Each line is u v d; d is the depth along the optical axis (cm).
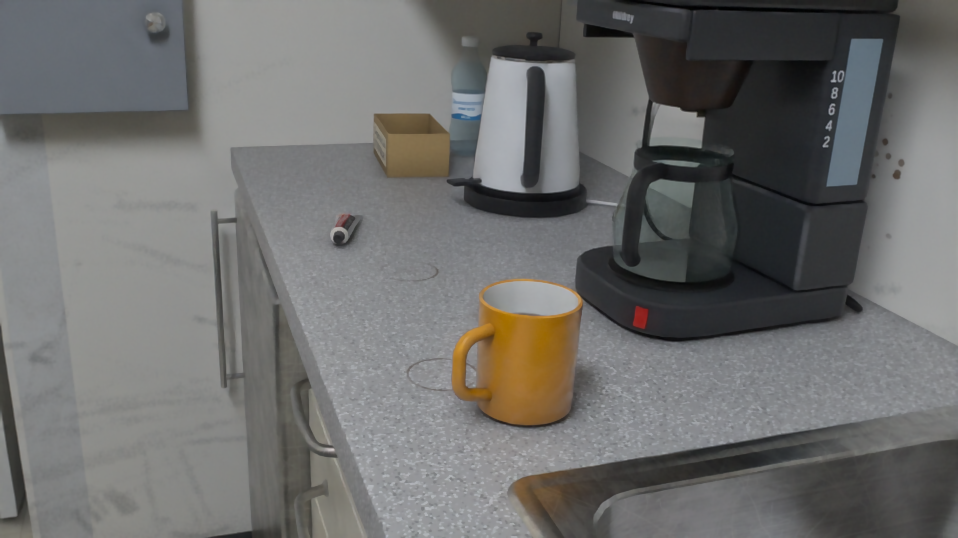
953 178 88.9
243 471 182.0
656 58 84.6
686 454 67.2
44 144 149.5
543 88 115.9
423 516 59.3
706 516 65.5
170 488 177.9
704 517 65.4
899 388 79.9
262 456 142.8
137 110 144.1
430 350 83.5
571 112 125.6
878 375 82.3
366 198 131.4
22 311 157.3
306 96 161.3
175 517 180.4
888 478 70.8
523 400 69.6
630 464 65.6
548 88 122.3
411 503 60.6
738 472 65.6
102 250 158.5
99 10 137.4
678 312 86.0
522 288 74.7
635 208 84.2
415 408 73.0
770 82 90.6
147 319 165.2
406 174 143.9
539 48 124.6
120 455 172.2
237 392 175.9
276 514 127.6
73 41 137.6
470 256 109.0
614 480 63.8
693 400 76.3
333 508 103.2
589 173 151.9
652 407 74.8
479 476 64.0
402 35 163.3
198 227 162.7
